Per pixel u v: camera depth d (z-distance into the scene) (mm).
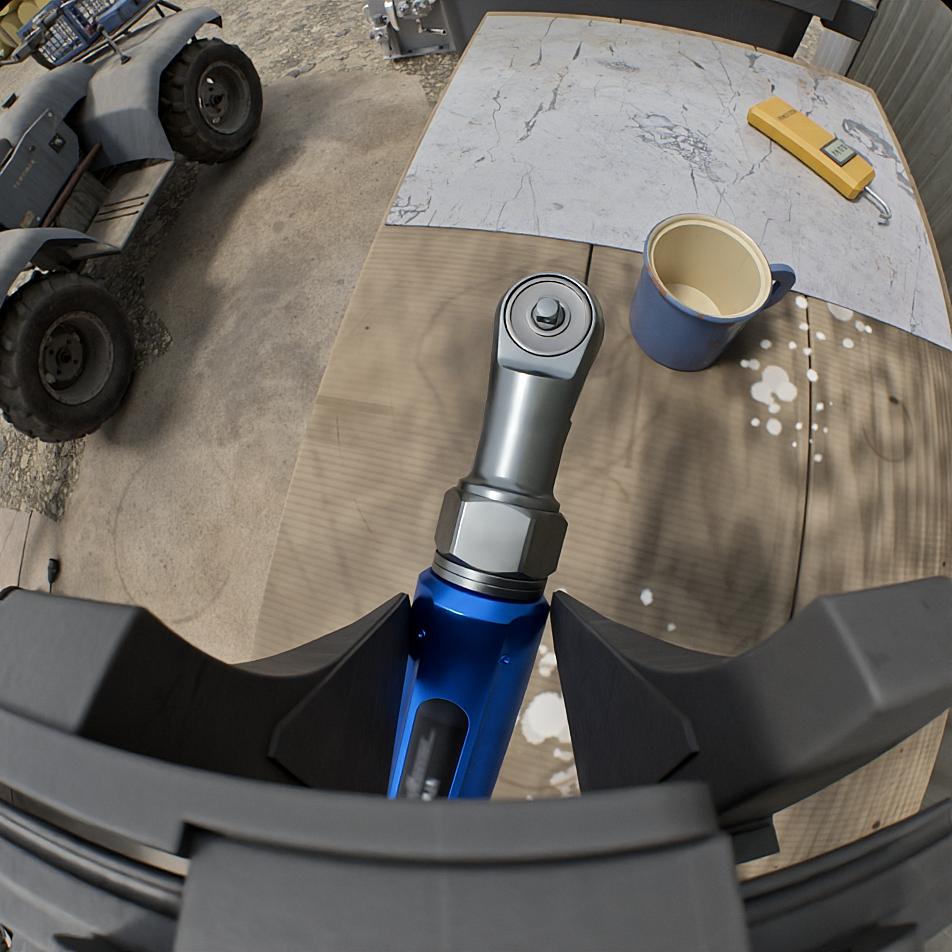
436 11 1464
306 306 1410
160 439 1398
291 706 56
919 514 282
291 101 1715
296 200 1531
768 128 352
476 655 123
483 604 125
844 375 313
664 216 358
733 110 378
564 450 333
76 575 1356
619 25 432
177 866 1097
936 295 308
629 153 378
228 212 1583
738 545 303
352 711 79
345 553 339
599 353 343
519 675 131
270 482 1303
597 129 389
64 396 1190
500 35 448
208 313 1475
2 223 942
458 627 123
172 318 1503
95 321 1215
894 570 278
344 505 346
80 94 982
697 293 336
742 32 423
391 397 358
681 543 309
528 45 436
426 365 360
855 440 302
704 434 321
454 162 400
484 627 122
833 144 323
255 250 1504
